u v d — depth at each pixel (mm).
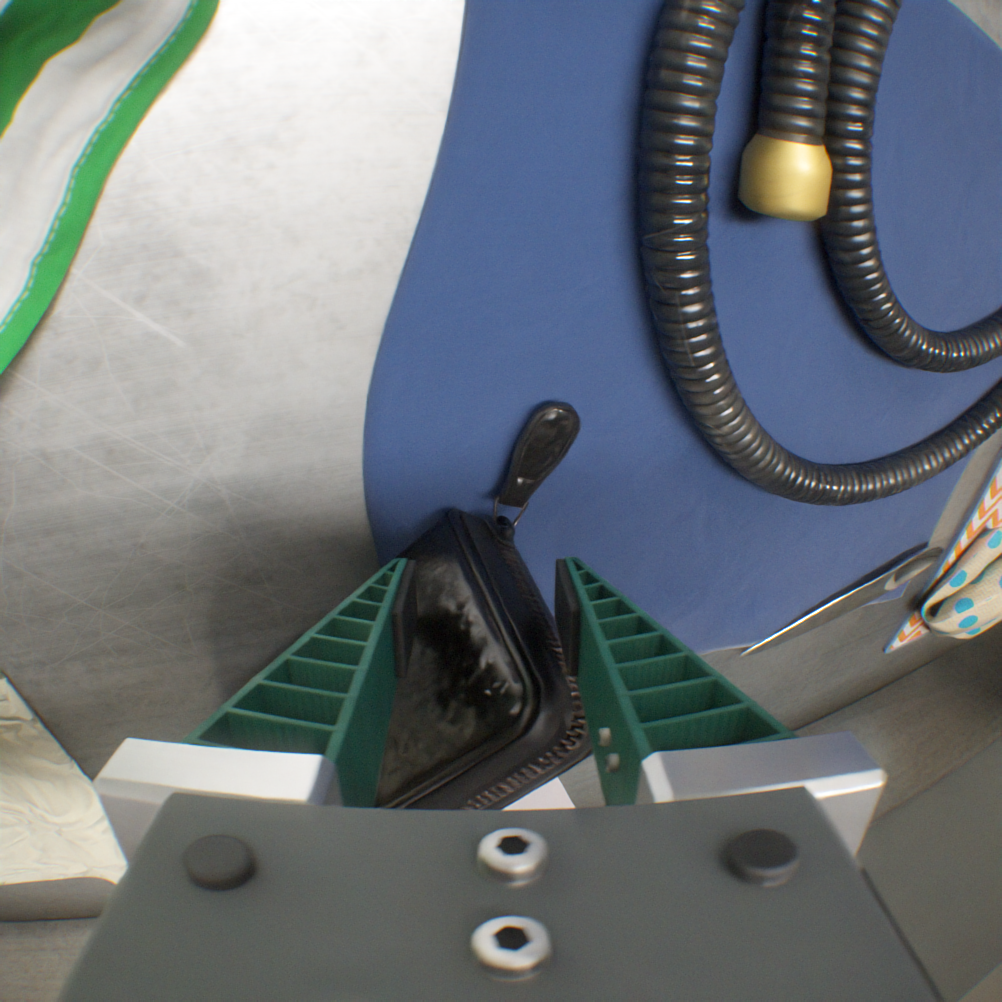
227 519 172
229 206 123
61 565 160
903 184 179
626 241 162
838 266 180
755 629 316
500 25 115
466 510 200
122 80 92
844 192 157
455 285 154
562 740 144
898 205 184
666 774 72
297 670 110
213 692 212
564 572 160
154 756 72
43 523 150
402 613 140
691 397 187
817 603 332
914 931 343
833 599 338
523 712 140
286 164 122
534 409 186
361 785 96
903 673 508
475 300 158
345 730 88
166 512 164
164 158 111
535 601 177
